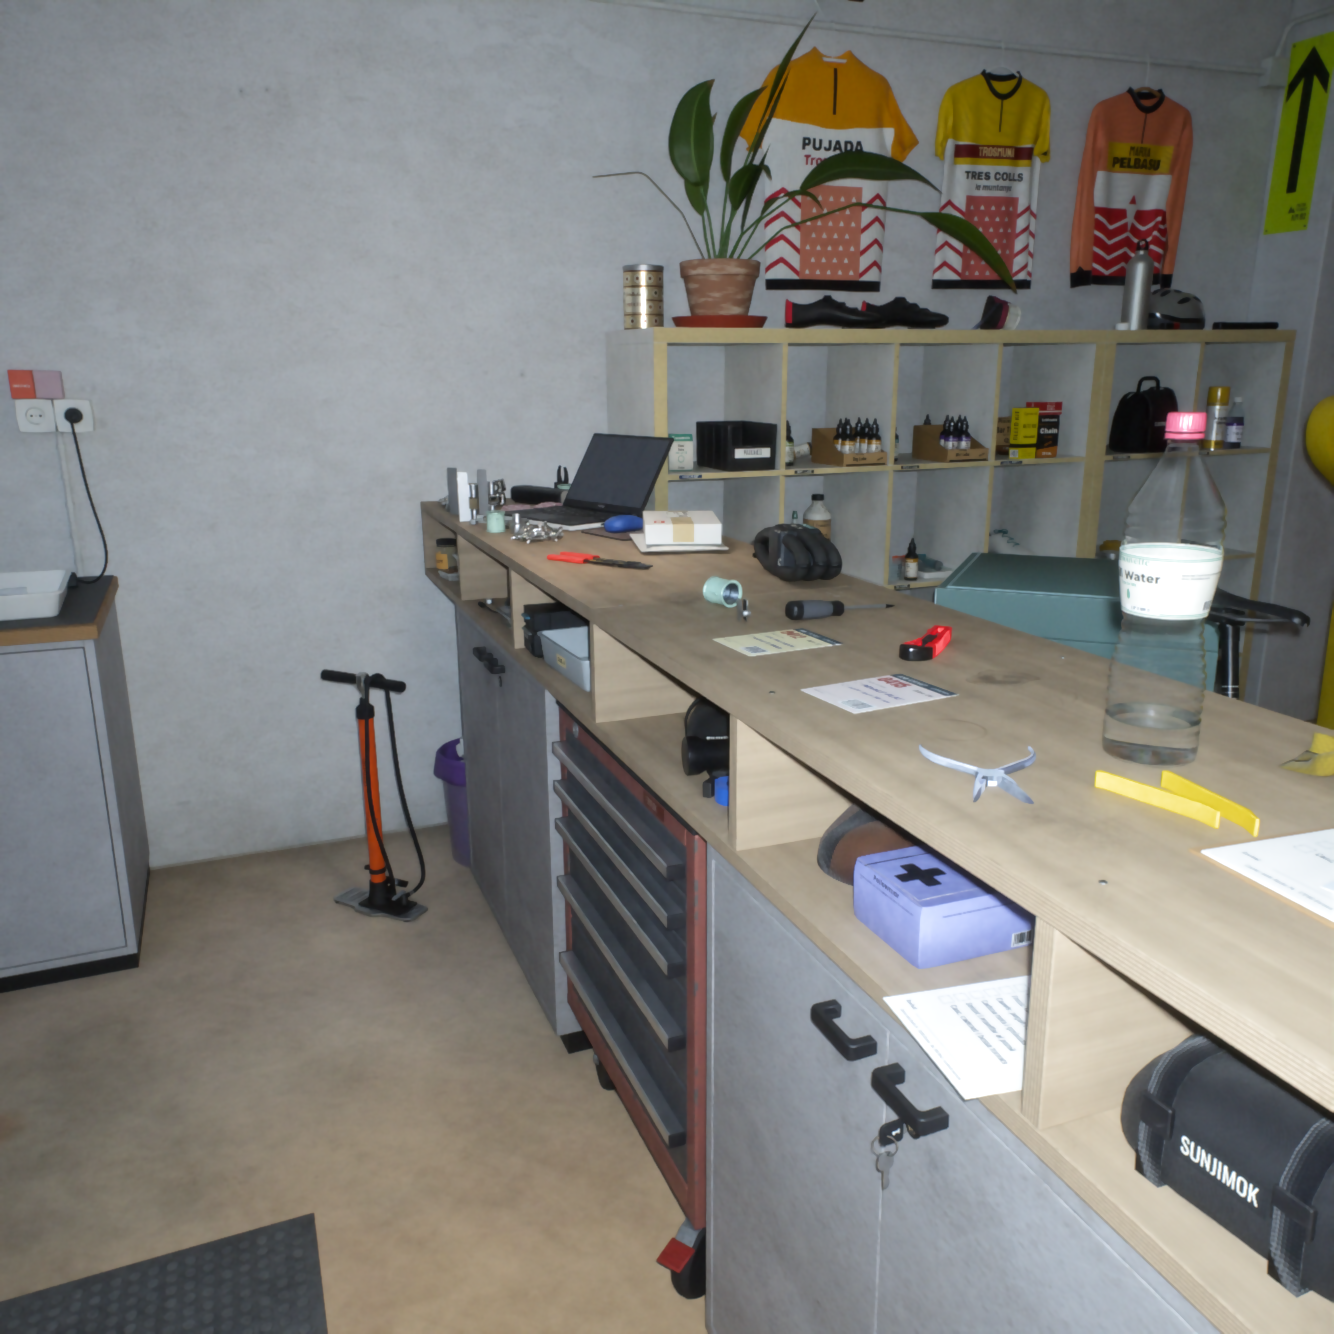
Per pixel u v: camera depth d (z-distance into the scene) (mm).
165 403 2941
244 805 3264
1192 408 3621
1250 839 893
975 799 970
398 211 3041
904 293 3672
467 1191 1945
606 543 2419
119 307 2853
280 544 3129
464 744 2950
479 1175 1982
